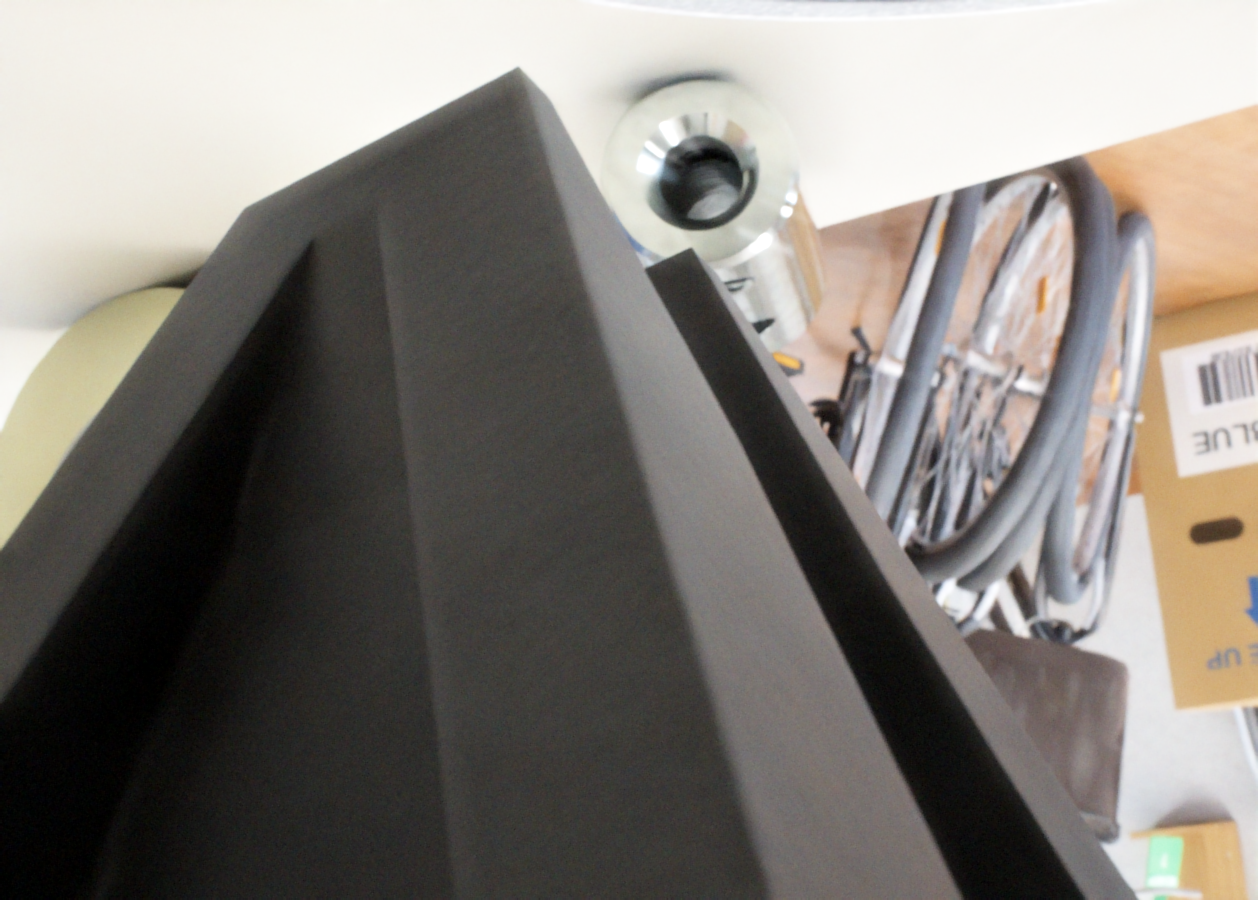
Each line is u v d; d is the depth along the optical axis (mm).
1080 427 3473
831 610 66
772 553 54
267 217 74
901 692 64
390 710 56
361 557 61
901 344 3782
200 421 64
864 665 65
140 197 220
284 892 54
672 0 160
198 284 72
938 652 65
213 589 64
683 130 204
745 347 74
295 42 185
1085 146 239
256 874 55
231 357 66
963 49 206
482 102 71
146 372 69
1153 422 4971
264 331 67
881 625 65
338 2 178
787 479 70
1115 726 3848
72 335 257
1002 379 3594
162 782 60
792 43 199
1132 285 4148
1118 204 4055
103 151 206
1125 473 4147
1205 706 4872
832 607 66
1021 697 3867
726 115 202
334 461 64
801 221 208
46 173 210
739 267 203
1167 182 3951
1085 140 237
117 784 59
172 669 62
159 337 71
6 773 57
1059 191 3784
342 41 186
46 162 207
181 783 59
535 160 65
